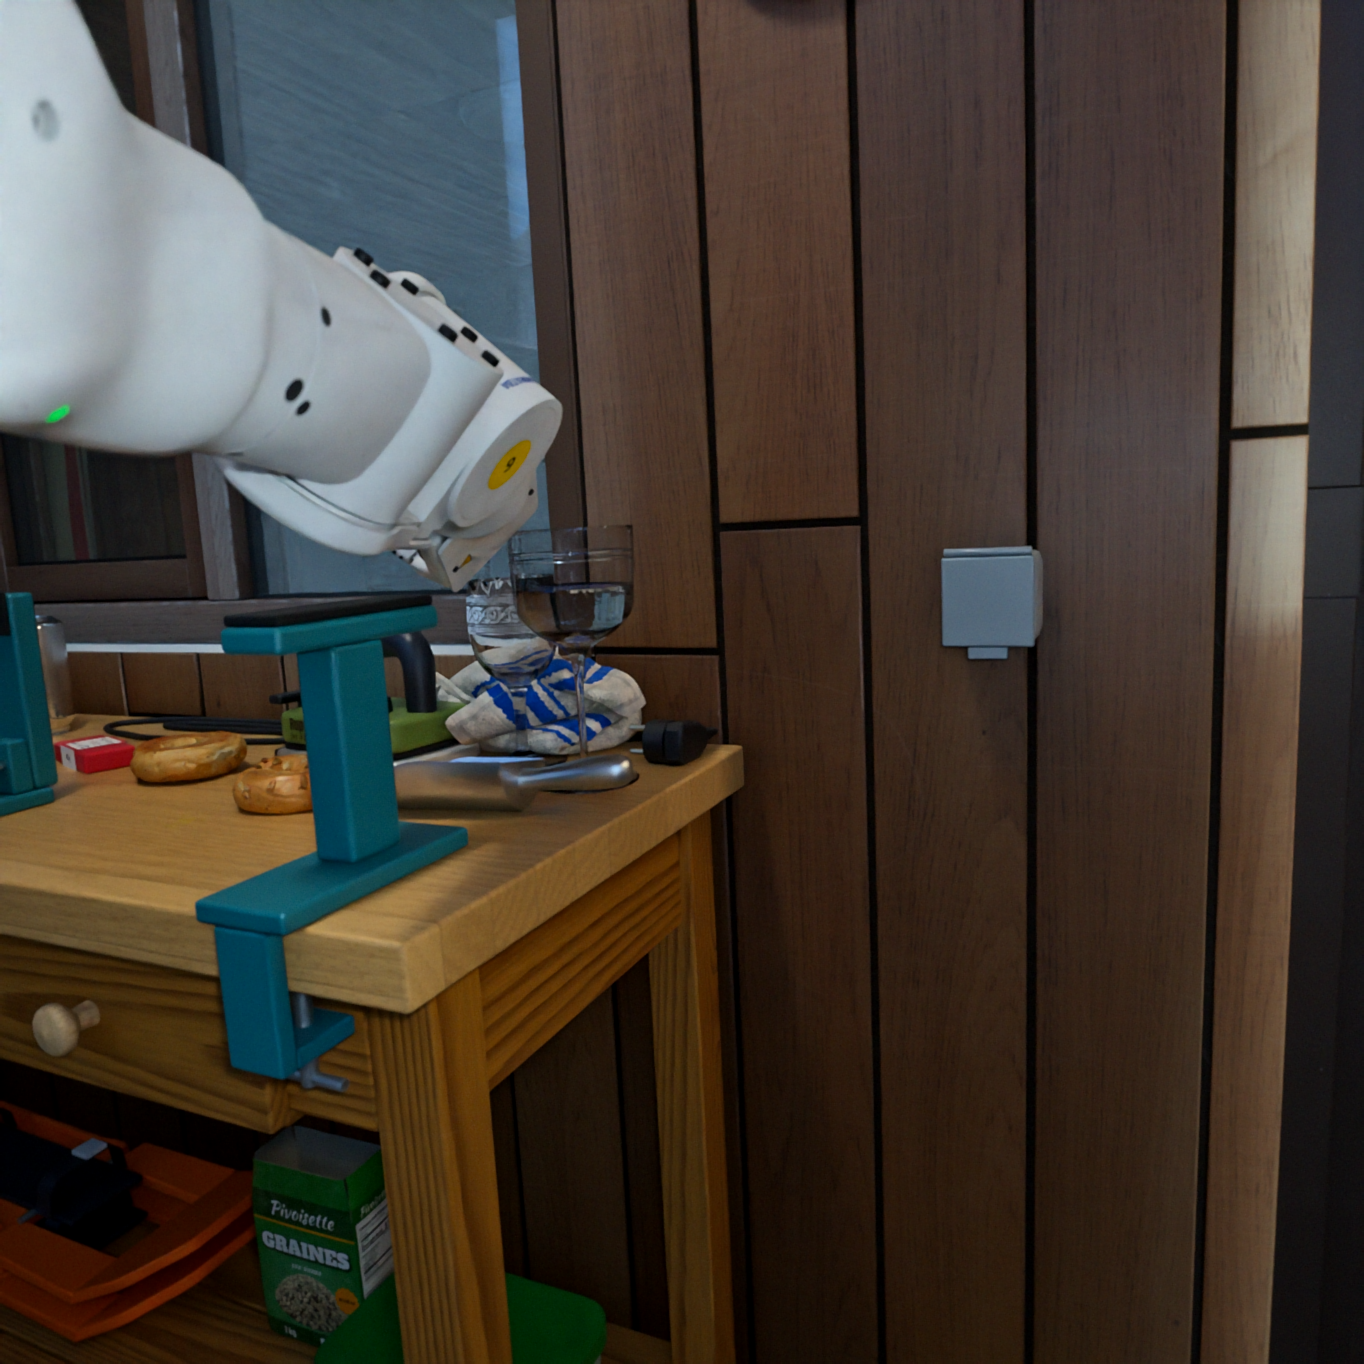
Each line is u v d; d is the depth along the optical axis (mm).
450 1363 571
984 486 764
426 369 380
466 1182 567
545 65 859
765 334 815
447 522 537
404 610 576
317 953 494
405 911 512
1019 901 801
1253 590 702
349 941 484
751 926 901
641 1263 1009
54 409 215
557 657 835
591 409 889
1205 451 701
